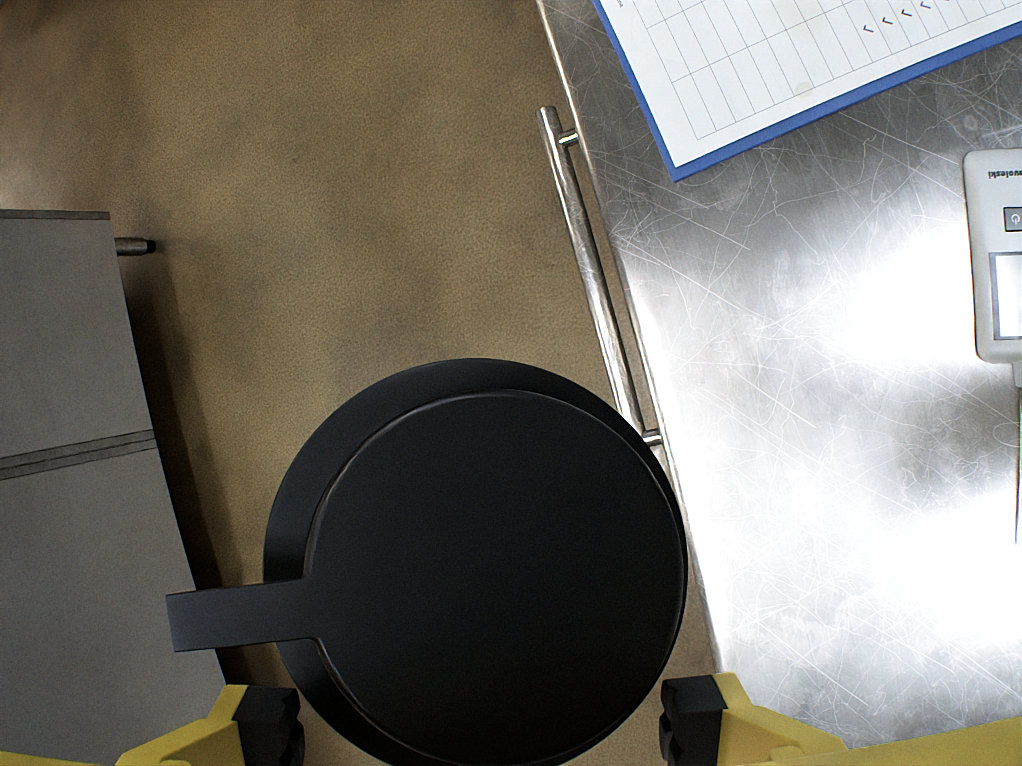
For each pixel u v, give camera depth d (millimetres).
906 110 436
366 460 142
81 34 2002
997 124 413
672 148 498
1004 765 107
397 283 1614
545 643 142
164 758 134
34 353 1516
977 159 406
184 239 1865
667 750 165
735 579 514
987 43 405
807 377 482
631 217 520
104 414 1639
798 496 491
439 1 1509
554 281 1471
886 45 431
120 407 1679
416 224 1581
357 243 1646
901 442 460
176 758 137
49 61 2078
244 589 136
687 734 153
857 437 472
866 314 462
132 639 1562
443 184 1547
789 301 482
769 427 496
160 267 1911
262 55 1713
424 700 138
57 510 1488
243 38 1734
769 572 504
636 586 146
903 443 460
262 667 1901
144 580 1628
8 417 1436
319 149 1666
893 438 462
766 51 464
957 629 452
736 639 517
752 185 484
